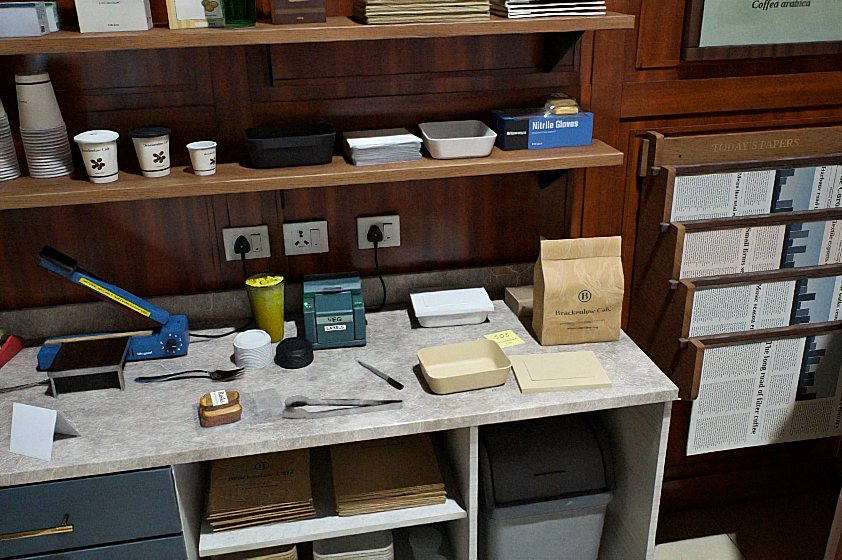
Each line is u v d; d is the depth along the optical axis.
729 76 2.050
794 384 2.076
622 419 1.911
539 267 1.837
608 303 1.800
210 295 1.968
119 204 1.874
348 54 1.842
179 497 1.551
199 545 1.633
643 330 2.184
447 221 2.055
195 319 1.985
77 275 1.722
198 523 1.772
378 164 1.709
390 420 1.556
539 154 1.763
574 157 1.739
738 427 2.096
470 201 2.046
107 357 1.710
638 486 1.855
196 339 1.903
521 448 1.882
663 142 2.010
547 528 1.888
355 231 2.016
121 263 1.931
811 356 2.052
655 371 1.714
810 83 2.092
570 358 1.748
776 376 2.055
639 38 1.957
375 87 1.884
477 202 2.051
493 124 1.860
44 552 1.516
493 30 1.596
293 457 1.811
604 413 2.022
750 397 2.066
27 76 1.588
